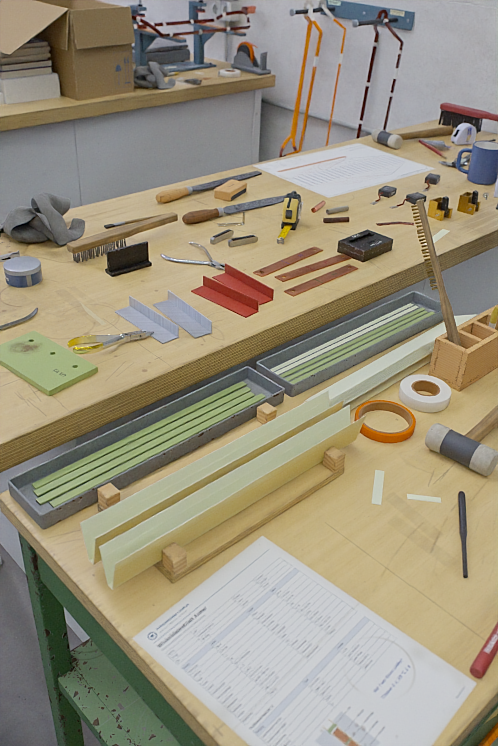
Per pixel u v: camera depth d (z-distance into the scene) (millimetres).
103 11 2460
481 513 969
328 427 1033
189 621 806
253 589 847
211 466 957
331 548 906
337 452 1005
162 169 2912
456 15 2448
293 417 1044
